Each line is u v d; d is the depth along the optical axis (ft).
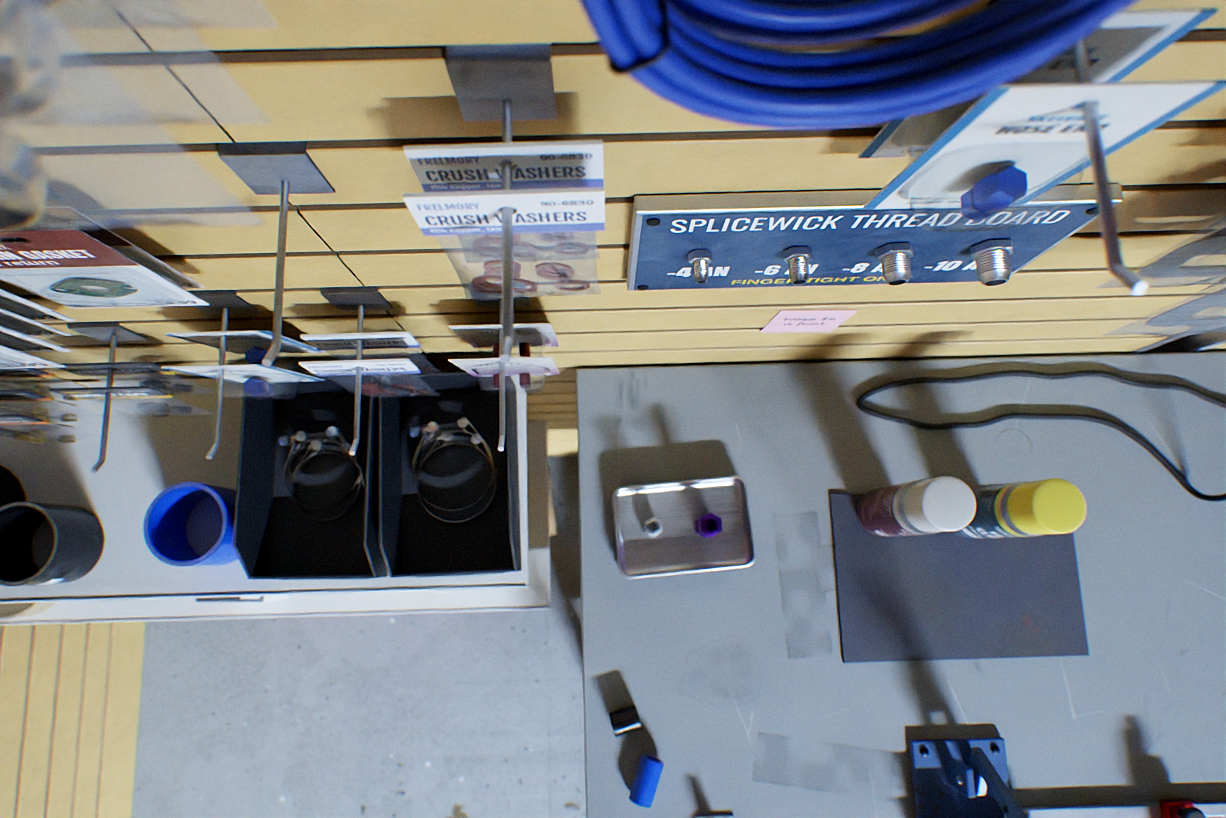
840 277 1.999
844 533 2.921
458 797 5.518
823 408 3.015
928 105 0.848
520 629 5.720
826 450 2.987
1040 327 2.694
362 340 2.199
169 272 1.796
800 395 3.023
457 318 2.399
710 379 3.032
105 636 5.253
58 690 4.794
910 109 0.854
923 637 2.857
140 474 2.966
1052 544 2.918
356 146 1.389
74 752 4.916
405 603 4.103
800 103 0.845
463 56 1.139
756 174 1.522
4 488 2.857
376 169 1.459
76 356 2.710
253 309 2.233
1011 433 3.002
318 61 1.143
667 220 1.620
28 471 2.966
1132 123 1.034
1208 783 2.786
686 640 2.862
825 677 2.842
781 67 0.860
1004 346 2.947
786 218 1.627
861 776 2.784
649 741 2.800
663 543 2.913
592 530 2.929
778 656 2.854
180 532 2.885
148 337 2.506
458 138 1.393
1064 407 3.021
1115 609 2.889
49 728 4.701
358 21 1.054
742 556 2.905
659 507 2.936
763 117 0.864
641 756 2.756
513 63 1.140
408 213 1.651
